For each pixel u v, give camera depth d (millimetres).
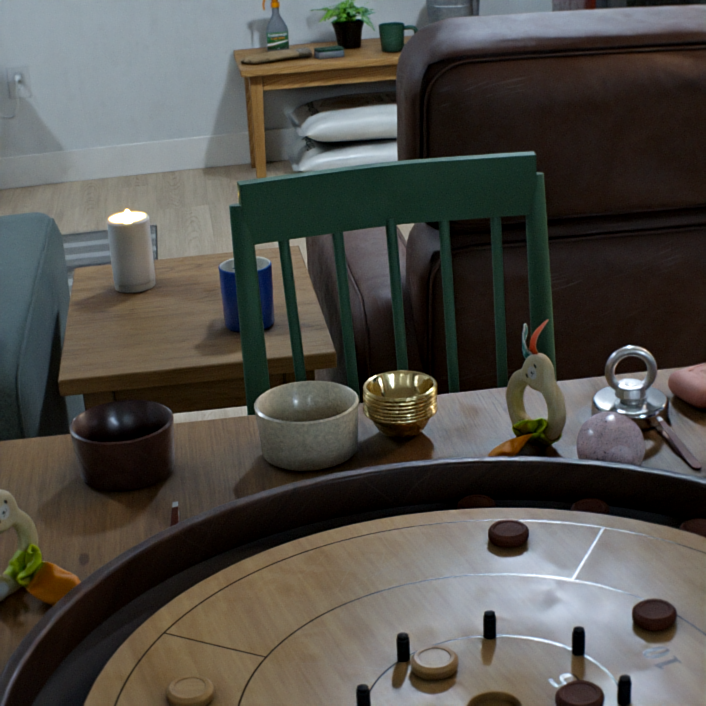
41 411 2060
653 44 1903
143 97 5242
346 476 1171
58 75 5168
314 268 2564
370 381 1342
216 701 917
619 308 2088
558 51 1893
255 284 1723
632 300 2086
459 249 2035
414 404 1300
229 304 2111
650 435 1304
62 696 958
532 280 1784
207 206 4855
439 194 1746
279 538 1153
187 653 972
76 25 5110
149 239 2317
